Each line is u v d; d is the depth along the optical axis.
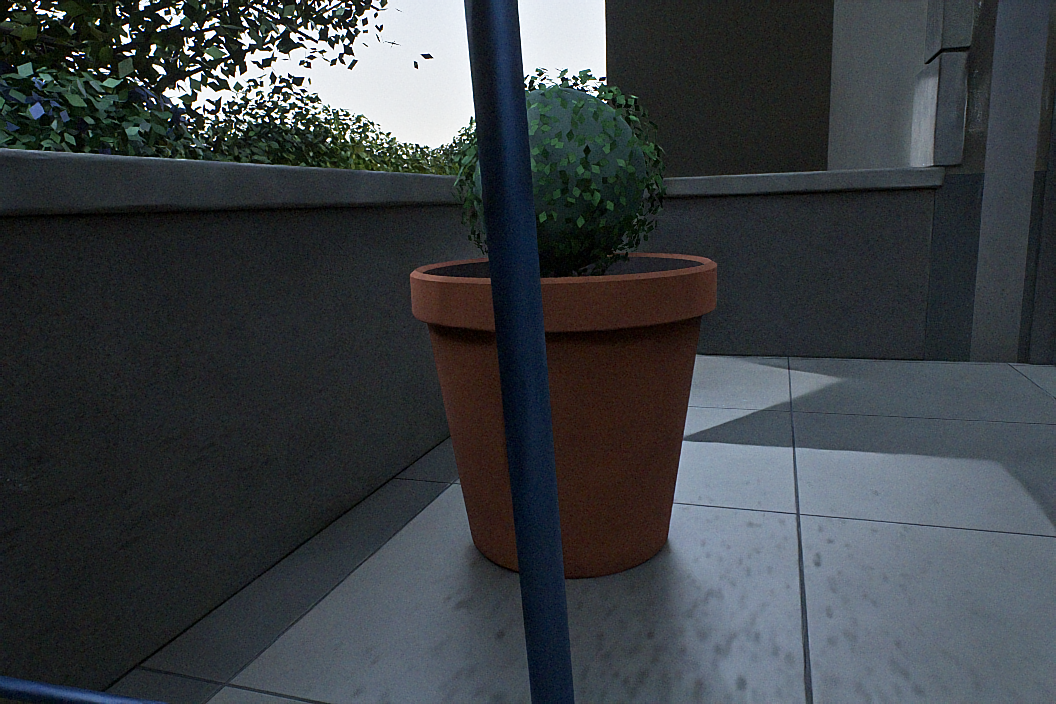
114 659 0.674
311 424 0.952
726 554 0.879
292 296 0.908
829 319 1.890
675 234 1.965
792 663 0.670
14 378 0.578
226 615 0.783
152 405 0.707
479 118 0.240
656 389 0.787
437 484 1.132
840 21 4.813
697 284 0.773
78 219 0.627
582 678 0.659
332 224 0.985
